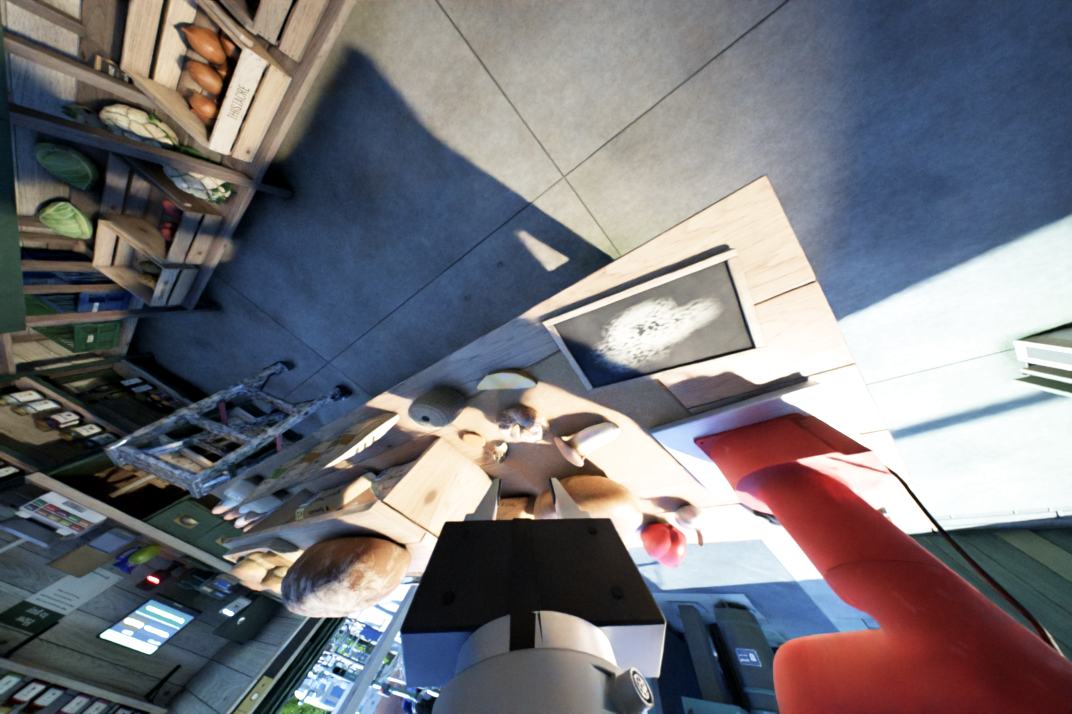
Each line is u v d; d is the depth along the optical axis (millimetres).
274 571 548
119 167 934
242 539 556
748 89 683
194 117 827
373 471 640
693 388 344
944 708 141
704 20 640
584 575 132
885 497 271
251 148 872
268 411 2019
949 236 751
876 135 680
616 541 155
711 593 2118
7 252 753
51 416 1492
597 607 116
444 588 125
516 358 376
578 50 708
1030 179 667
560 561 140
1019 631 150
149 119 852
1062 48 564
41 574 1340
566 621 103
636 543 570
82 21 796
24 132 955
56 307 1421
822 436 284
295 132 954
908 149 682
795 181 756
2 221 688
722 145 747
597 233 928
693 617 2205
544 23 694
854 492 254
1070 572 1063
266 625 1564
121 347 1768
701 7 630
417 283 1177
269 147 878
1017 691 131
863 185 732
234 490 734
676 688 2074
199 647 1539
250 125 813
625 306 302
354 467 649
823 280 866
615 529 165
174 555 1483
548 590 124
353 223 1090
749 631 1936
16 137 956
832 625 2001
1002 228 722
